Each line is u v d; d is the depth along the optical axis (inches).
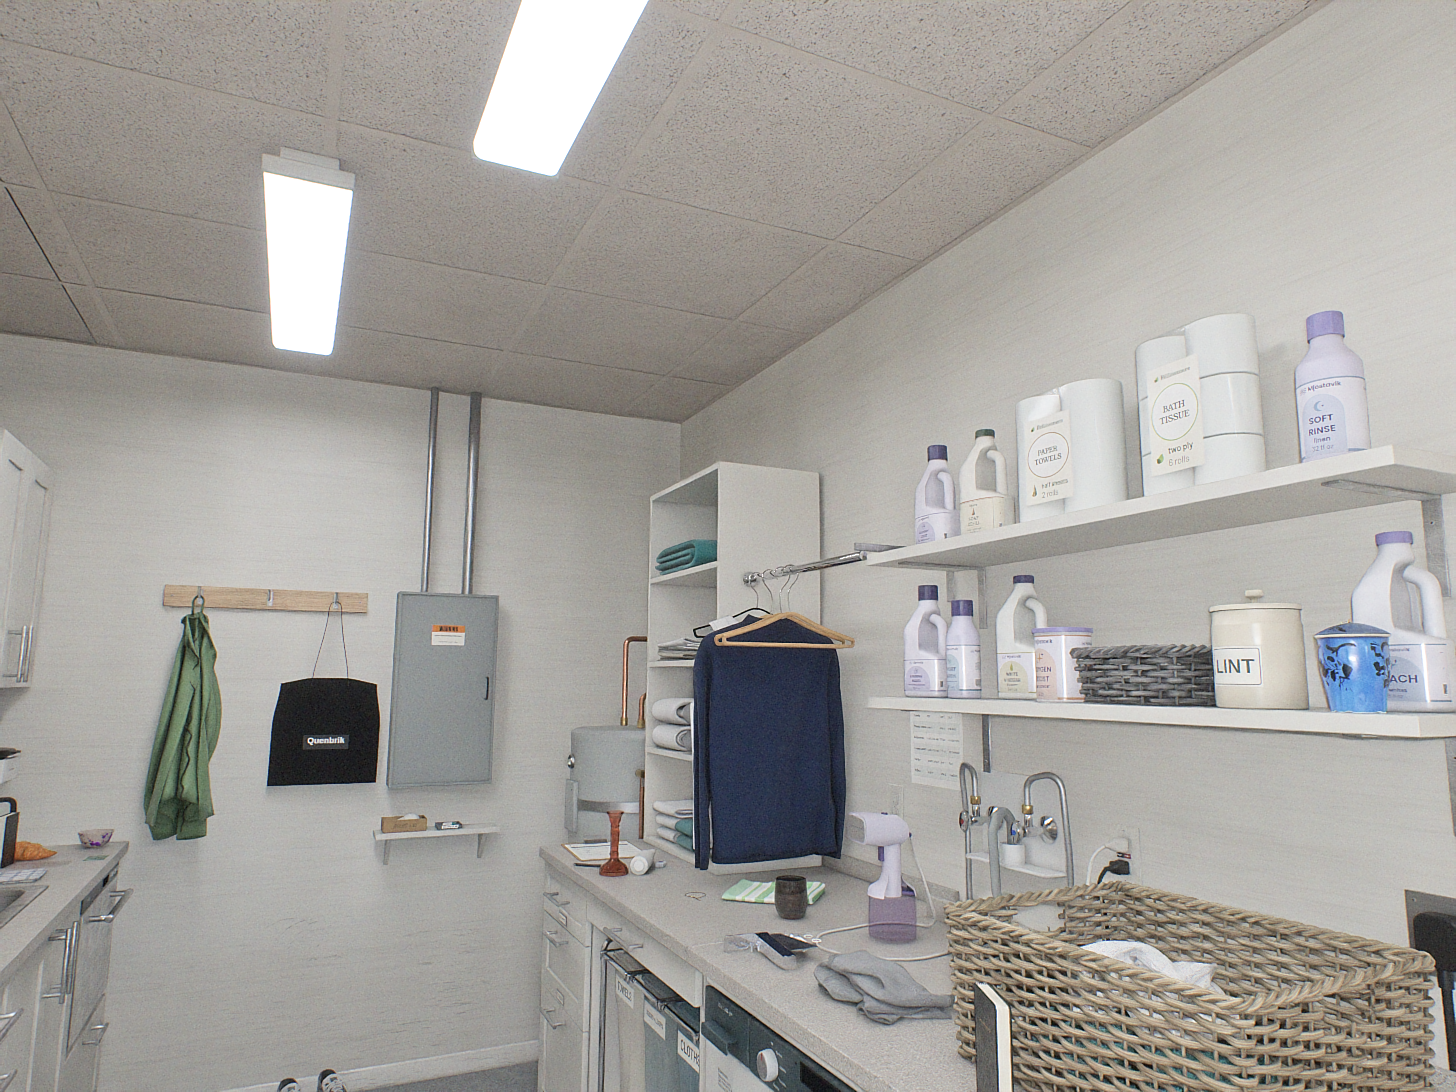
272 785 128.41
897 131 76.82
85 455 125.47
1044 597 81.74
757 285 107.05
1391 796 55.11
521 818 144.28
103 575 124.66
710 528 136.19
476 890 140.12
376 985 132.71
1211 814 65.69
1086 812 75.89
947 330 96.81
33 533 116.57
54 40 66.46
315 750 130.95
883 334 107.67
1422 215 55.69
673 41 66.13
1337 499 55.14
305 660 133.95
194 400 131.93
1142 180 74.97
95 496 125.38
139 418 128.73
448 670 138.60
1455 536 52.96
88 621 123.30
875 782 103.18
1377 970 43.95
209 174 84.07
